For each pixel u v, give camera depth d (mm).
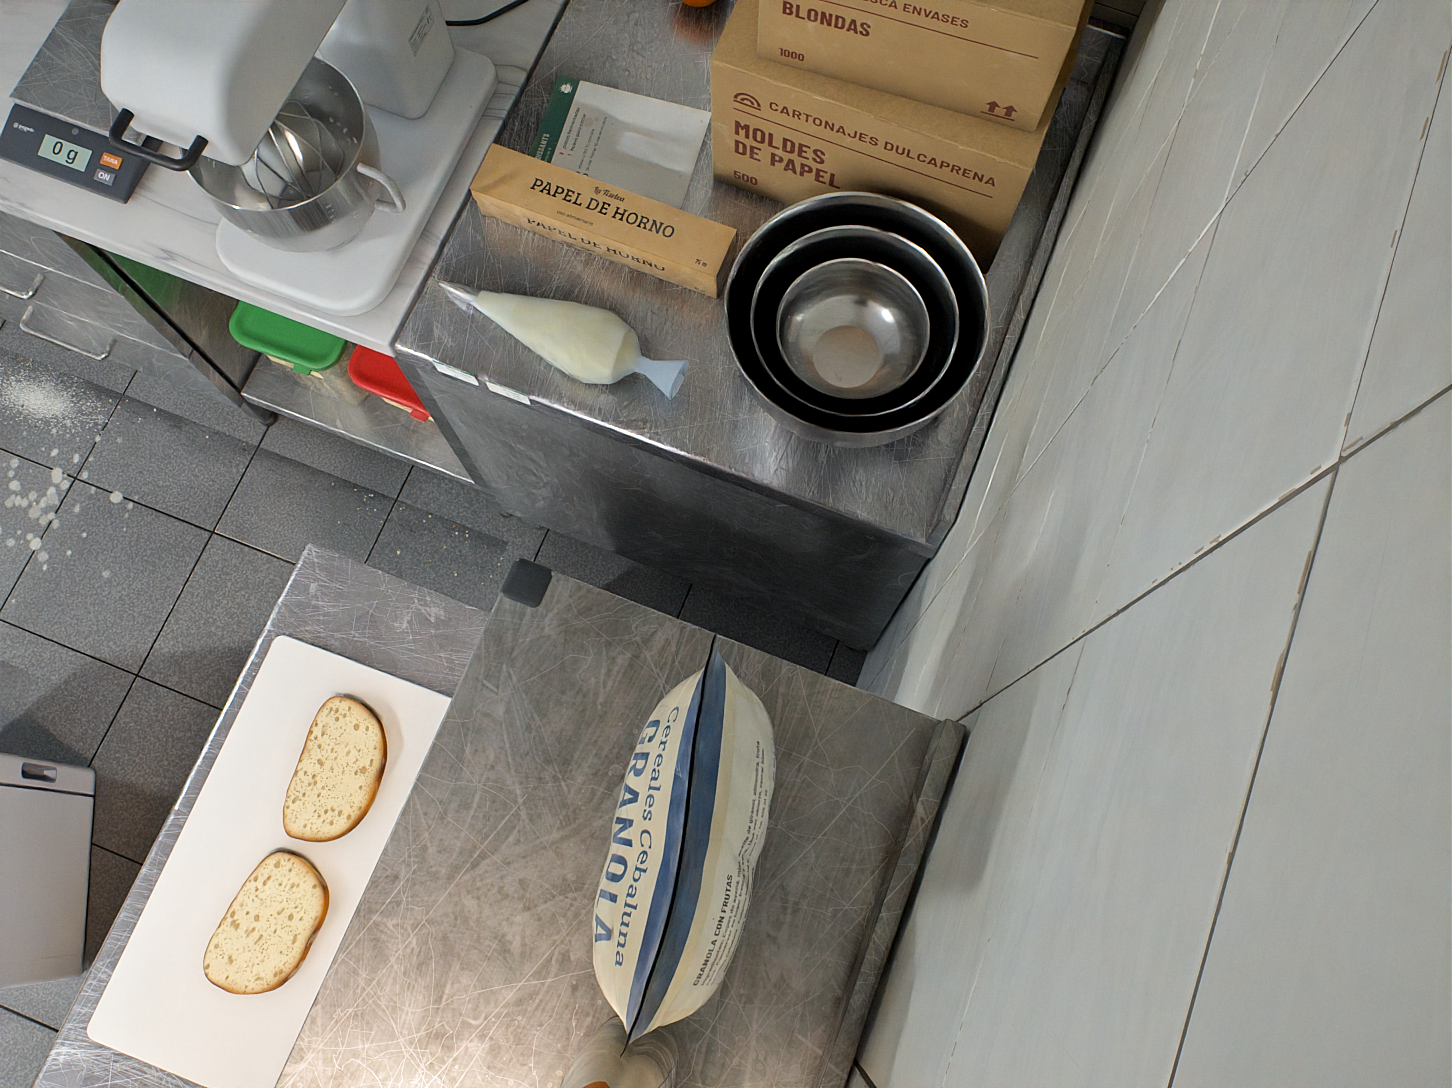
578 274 1523
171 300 1915
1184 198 629
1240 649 294
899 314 1475
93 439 2386
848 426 1404
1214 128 618
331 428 2187
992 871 477
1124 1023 276
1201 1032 235
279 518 2348
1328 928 202
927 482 1455
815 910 671
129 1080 1269
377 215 1495
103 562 2320
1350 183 348
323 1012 654
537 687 702
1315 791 225
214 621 2292
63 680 2259
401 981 659
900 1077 503
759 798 517
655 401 1479
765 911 671
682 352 1496
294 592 1410
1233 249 468
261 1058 1263
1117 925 306
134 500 2355
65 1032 1281
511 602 716
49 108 1522
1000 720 586
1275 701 263
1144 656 376
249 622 2293
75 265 1737
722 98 1388
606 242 1475
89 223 1533
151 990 1279
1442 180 277
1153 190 761
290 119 1456
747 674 706
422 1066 648
